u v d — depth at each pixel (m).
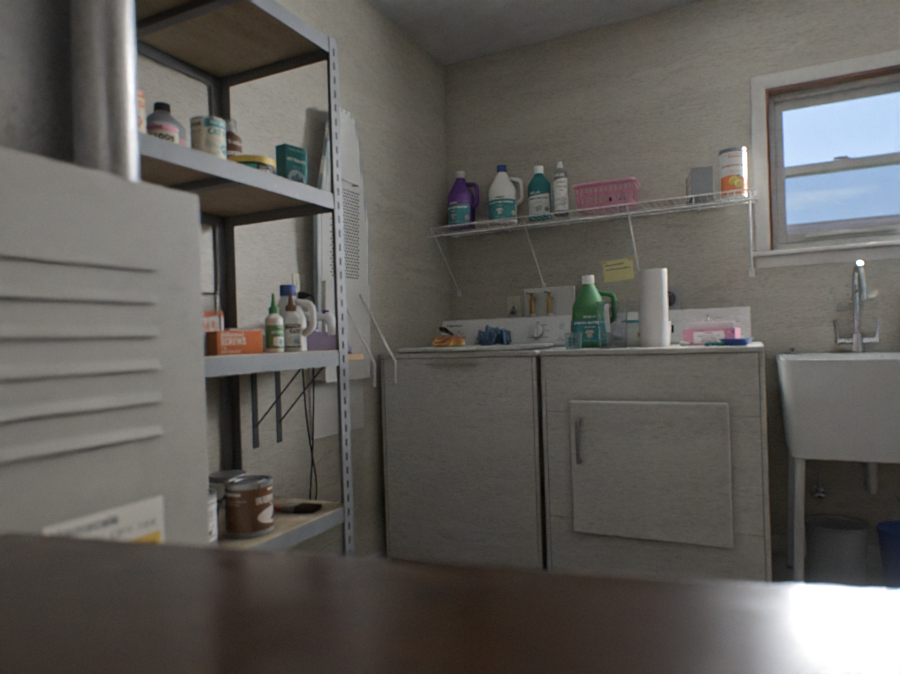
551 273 3.077
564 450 2.241
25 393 0.698
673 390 2.074
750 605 0.415
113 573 0.513
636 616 0.404
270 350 1.551
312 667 0.353
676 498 2.050
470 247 3.268
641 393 2.120
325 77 2.383
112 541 0.599
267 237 2.071
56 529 0.724
